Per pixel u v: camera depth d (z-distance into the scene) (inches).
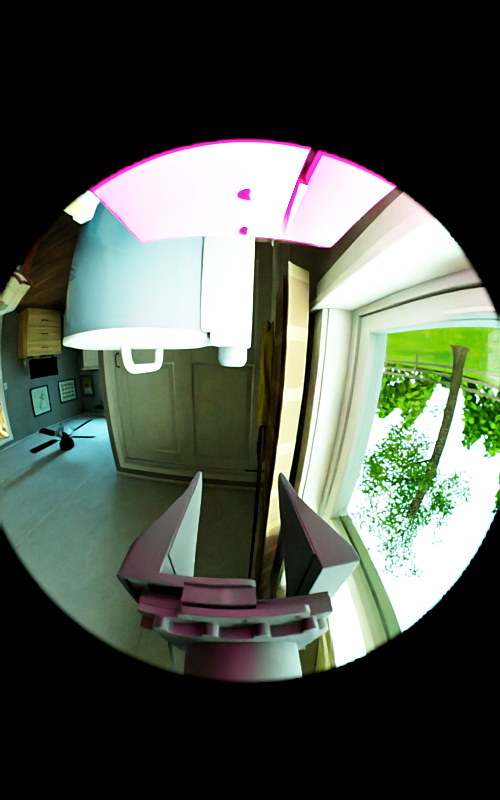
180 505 3.97
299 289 12.53
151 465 68.21
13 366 70.35
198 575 35.86
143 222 2.74
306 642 2.19
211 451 65.25
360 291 9.41
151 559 2.59
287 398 14.43
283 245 38.60
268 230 3.36
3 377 62.93
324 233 3.18
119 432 65.25
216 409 60.84
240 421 61.51
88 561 32.08
